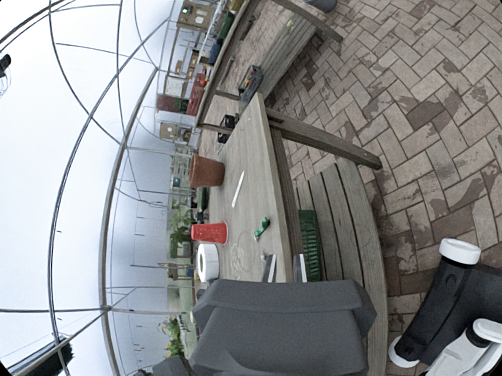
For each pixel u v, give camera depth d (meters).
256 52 2.718
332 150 0.639
